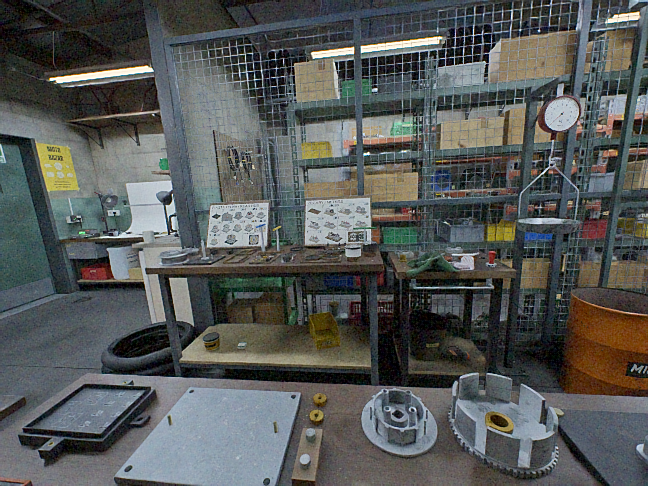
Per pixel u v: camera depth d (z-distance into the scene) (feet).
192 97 6.806
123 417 1.476
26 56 11.204
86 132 13.508
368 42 8.044
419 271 4.455
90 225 13.584
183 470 1.206
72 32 10.930
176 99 6.023
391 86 5.838
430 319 5.789
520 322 6.125
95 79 9.924
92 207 13.713
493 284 4.626
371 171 11.473
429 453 1.257
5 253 10.789
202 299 6.966
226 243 6.060
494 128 5.419
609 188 5.709
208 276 5.039
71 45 11.908
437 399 1.569
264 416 1.474
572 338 5.040
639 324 4.248
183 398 1.638
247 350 5.705
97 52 12.061
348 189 6.202
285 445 1.299
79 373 6.631
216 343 5.796
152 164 13.432
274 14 11.469
